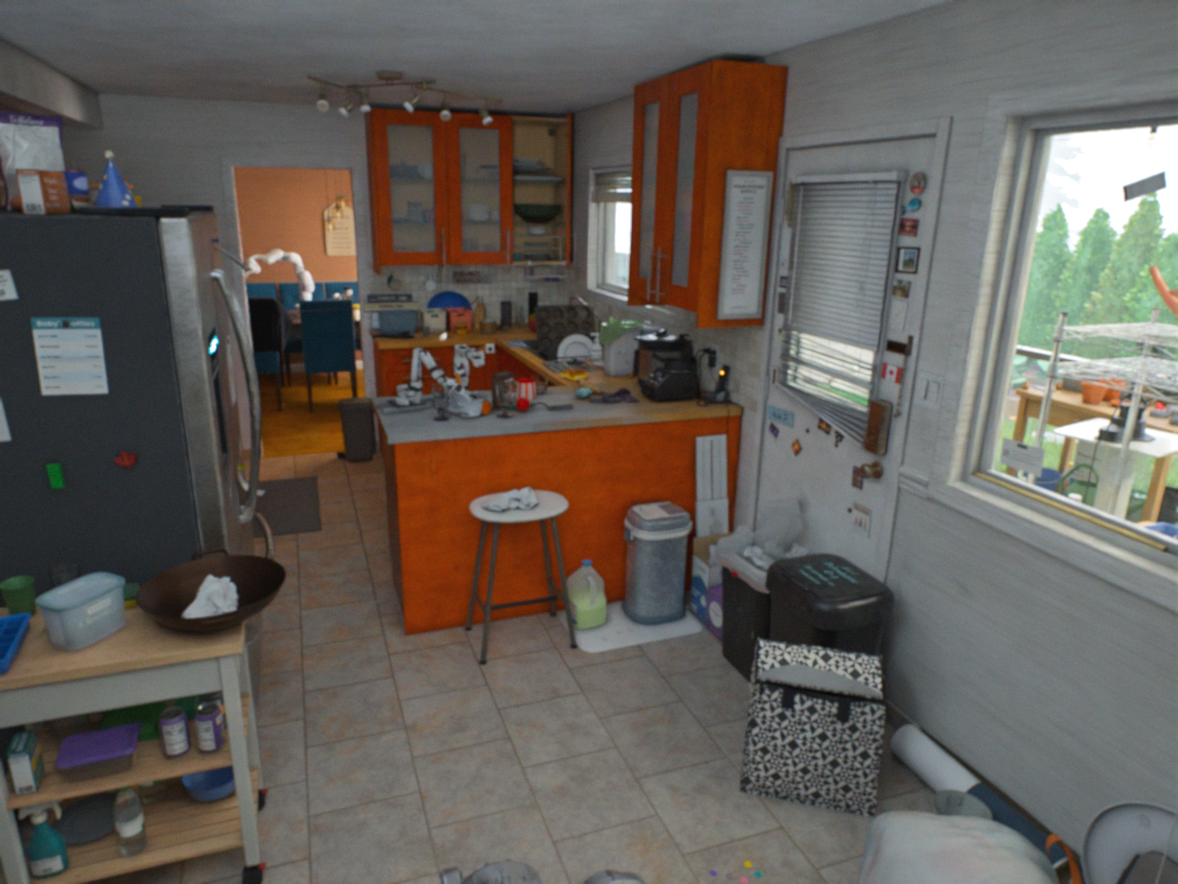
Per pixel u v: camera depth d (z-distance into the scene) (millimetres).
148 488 2192
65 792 1926
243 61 3619
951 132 2420
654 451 3601
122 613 1993
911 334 2628
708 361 3894
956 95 2391
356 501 4966
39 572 2158
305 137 5279
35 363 2016
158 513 2219
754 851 2322
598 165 5097
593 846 2330
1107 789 2113
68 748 1980
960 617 2550
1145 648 1983
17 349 1994
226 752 2076
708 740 2801
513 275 6010
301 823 2398
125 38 3132
